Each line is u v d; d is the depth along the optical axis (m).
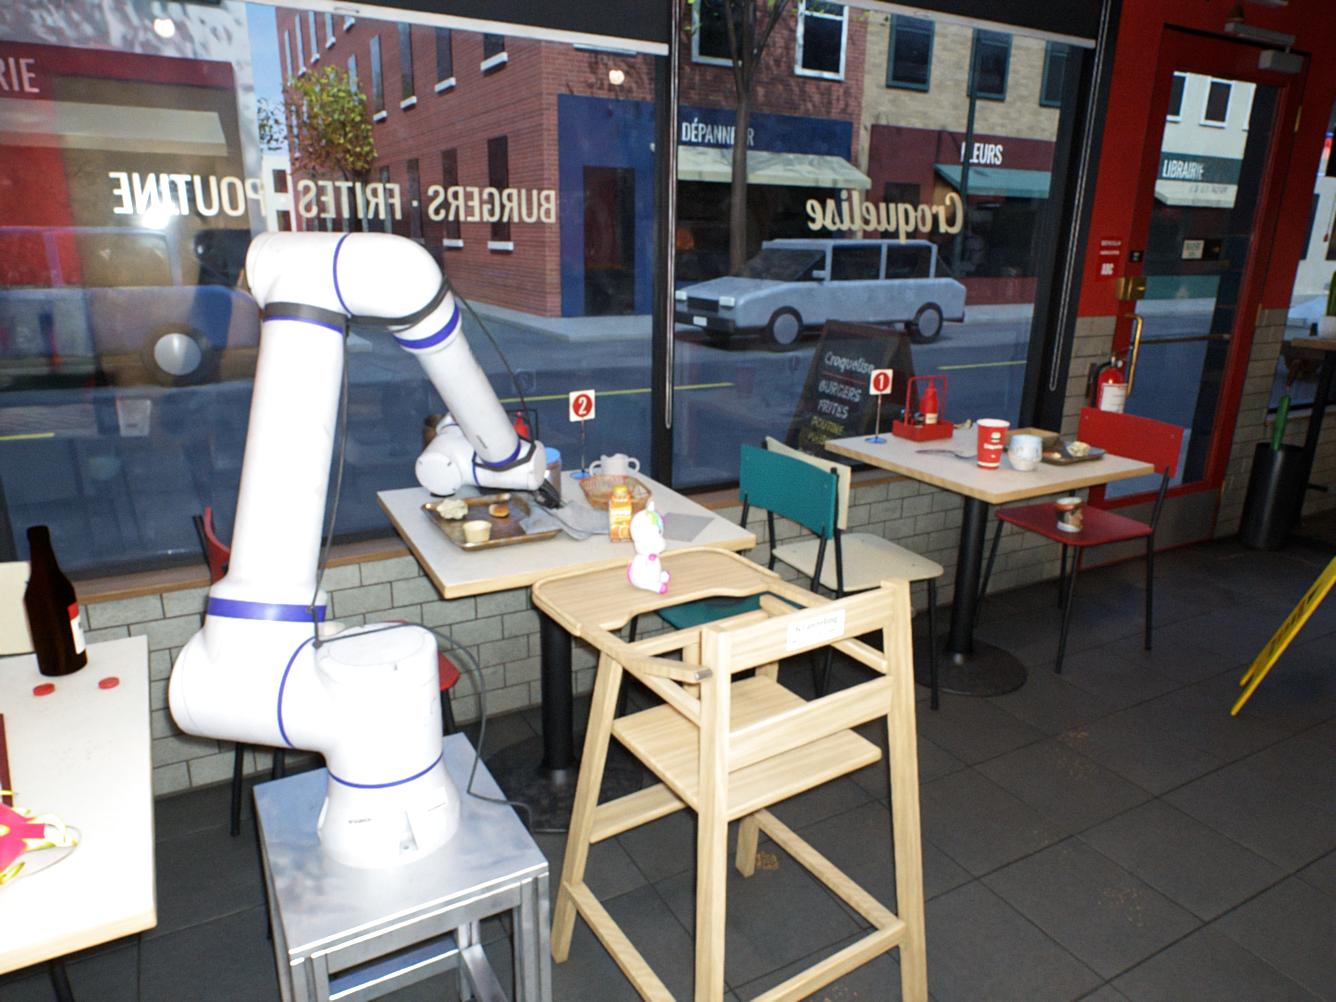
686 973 1.744
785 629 1.294
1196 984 1.740
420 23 2.130
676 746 1.497
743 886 1.981
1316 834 2.189
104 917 0.864
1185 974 1.763
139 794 1.051
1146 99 3.319
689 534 1.998
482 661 2.583
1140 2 3.175
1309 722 2.704
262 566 1.240
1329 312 4.319
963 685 2.859
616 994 1.694
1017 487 2.426
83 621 2.056
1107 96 3.220
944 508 3.365
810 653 3.094
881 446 2.876
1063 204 3.379
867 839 2.142
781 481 2.481
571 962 1.766
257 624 1.214
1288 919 1.912
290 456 1.261
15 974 1.715
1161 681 2.940
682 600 1.662
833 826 2.187
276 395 1.265
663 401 2.755
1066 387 3.521
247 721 1.201
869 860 2.070
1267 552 4.191
